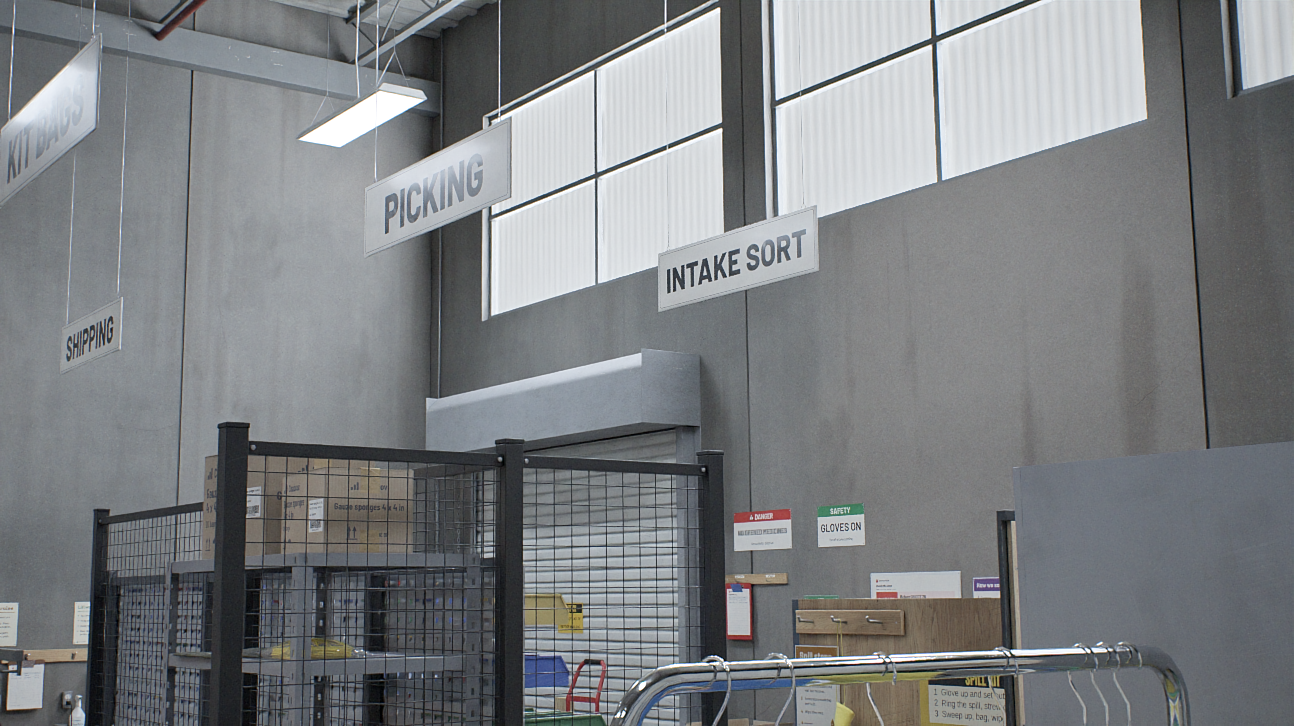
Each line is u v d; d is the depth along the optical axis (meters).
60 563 10.285
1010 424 7.326
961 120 7.892
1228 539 2.087
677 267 7.063
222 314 11.176
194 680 5.444
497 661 3.587
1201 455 2.131
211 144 11.294
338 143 10.037
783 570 8.558
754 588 8.746
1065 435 7.058
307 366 11.518
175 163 11.113
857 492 8.131
